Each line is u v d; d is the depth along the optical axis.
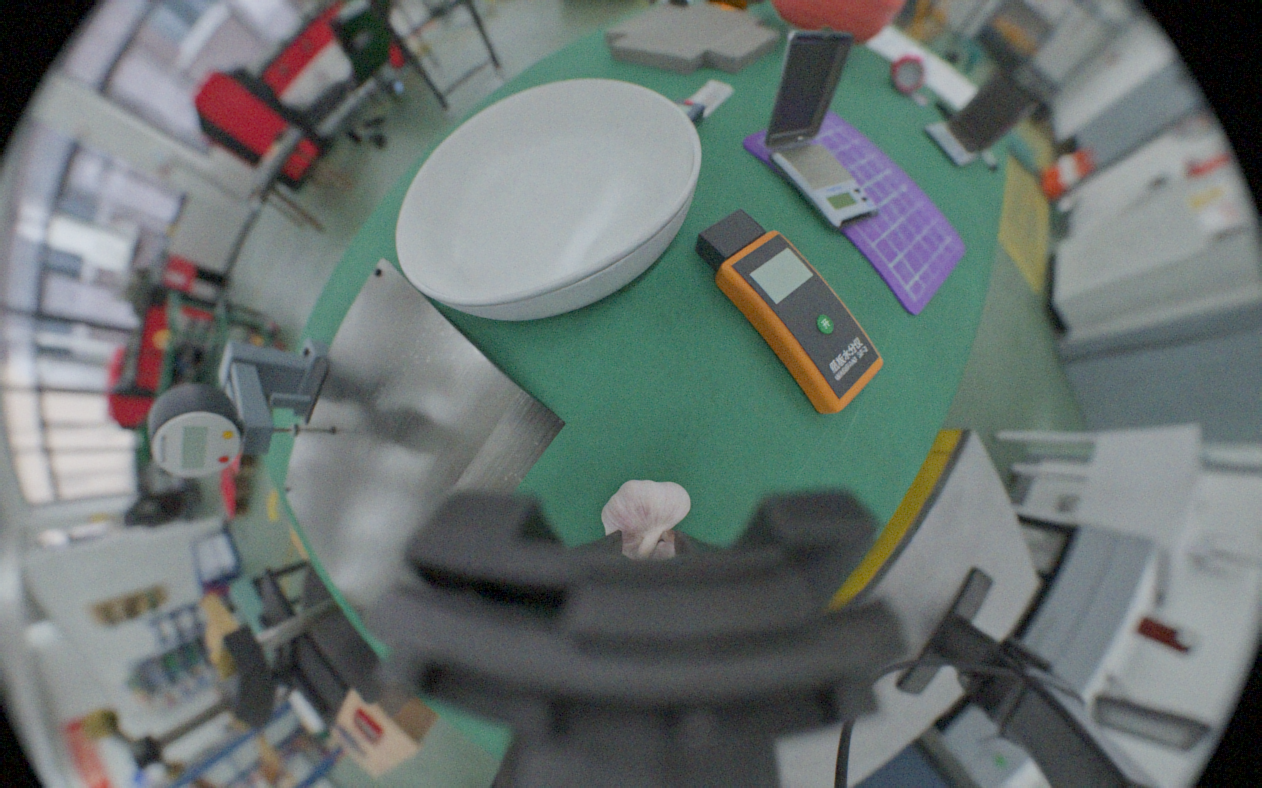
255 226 1.707
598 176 0.183
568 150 0.186
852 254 0.166
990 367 0.768
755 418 0.178
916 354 0.158
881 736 0.182
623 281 0.157
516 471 0.194
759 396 0.177
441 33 1.333
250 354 0.138
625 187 0.180
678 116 0.125
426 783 1.231
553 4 1.124
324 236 1.321
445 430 0.188
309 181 1.465
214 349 0.936
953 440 0.204
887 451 0.163
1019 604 0.153
